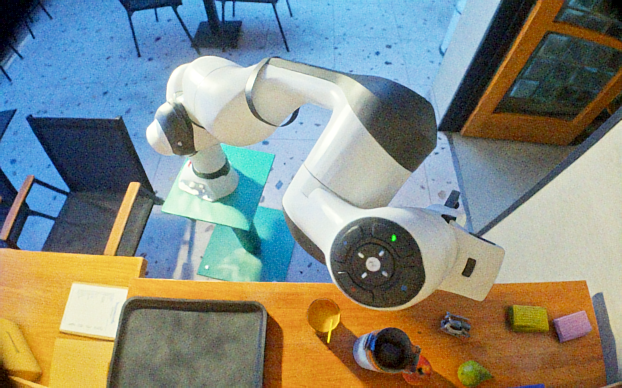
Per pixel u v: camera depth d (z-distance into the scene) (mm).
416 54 2627
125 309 737
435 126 272
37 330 858
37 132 1186
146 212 1399
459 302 803
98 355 837
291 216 298
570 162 996
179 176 1173
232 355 714
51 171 1984
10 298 894
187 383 680
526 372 722
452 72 1981
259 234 1815
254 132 423
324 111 2284
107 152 1254
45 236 1767
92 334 863
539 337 762
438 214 325
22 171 1978
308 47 2617
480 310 794
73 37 2690
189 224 1843
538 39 1470
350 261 227
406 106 251
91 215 1388
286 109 407
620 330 759
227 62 445
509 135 2170
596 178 891
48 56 2566
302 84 333
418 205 1950
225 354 714
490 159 2136
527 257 1234
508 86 1773
